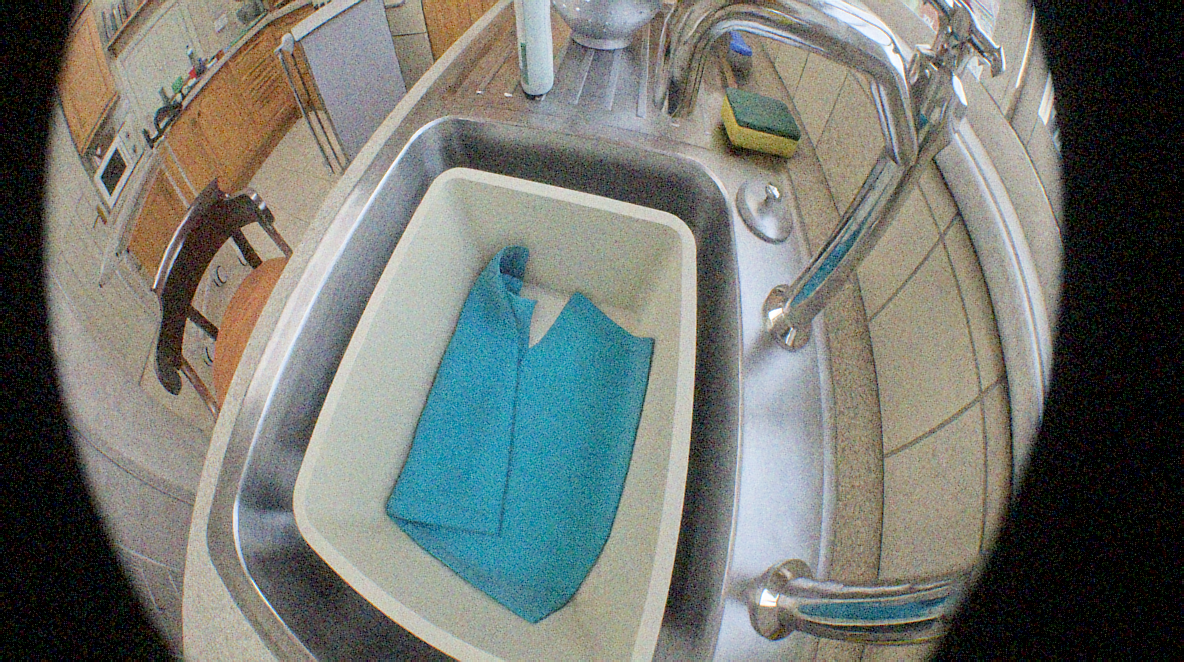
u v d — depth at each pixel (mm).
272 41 1706
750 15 87
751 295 219
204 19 1187
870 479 119
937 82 53
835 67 267
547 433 318
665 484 181
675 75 113
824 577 91
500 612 170
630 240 329
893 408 128
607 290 387
